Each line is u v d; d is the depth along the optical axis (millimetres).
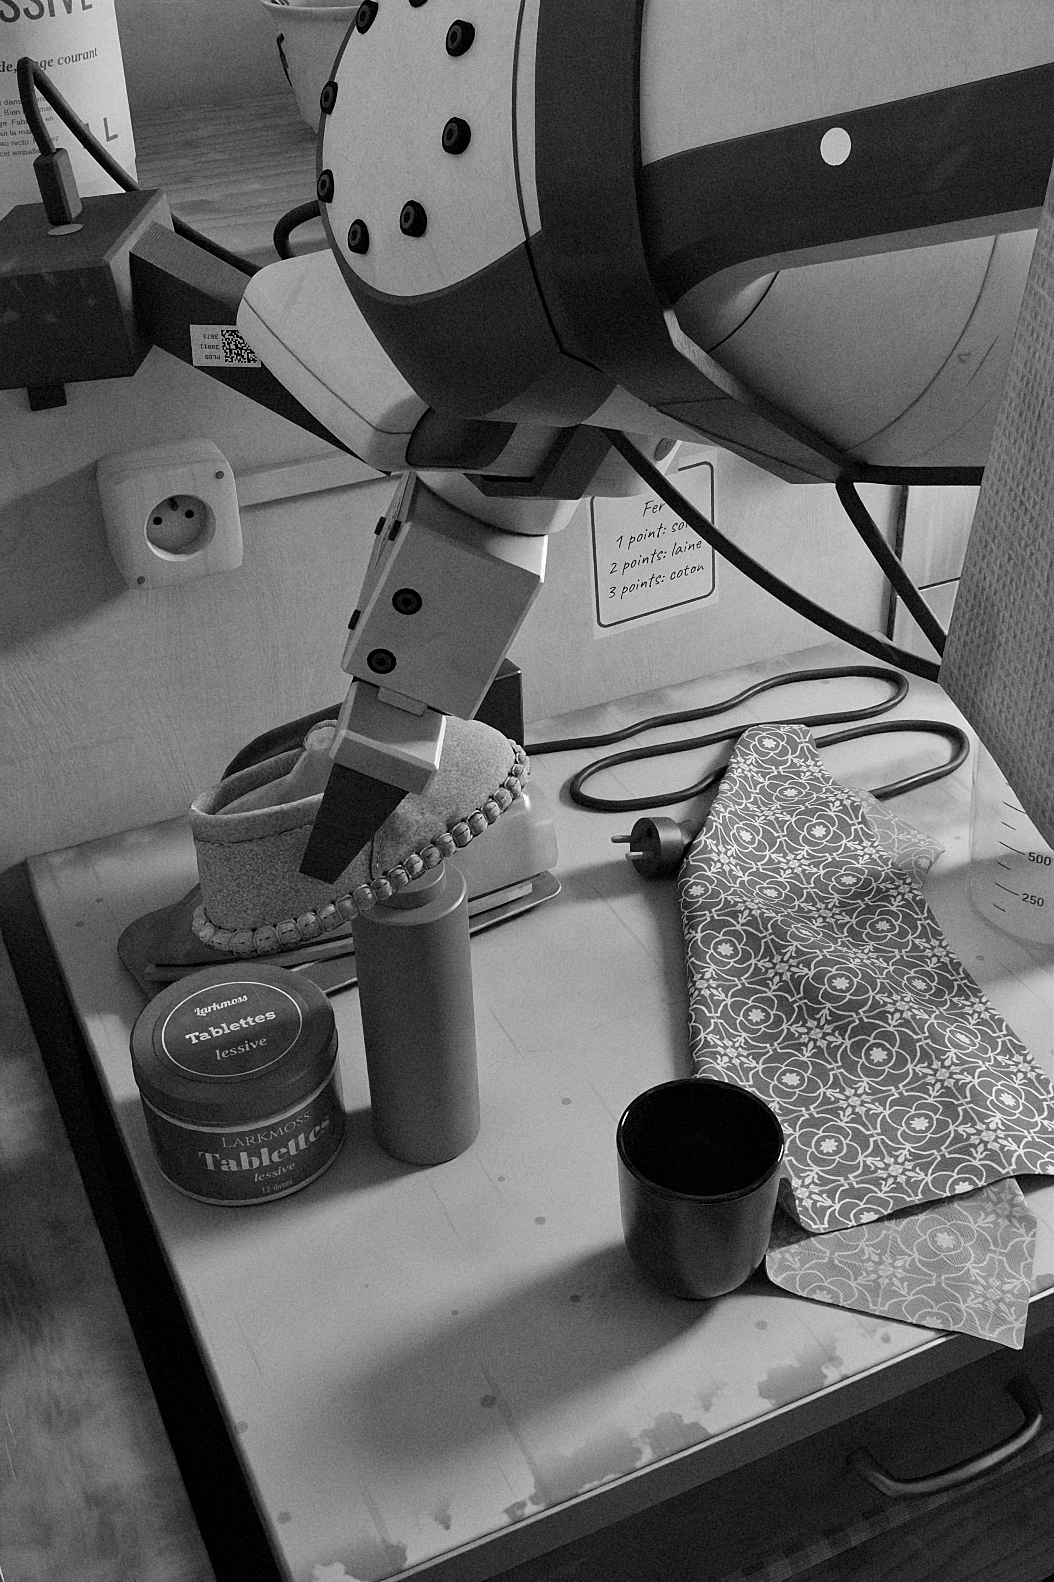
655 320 284
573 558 1158
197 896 957
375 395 405
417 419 410
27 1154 907
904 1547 1104
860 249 267
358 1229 834
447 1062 832
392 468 417
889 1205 833
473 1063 854
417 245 302
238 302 465
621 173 271
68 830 1099
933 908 1029
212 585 1054
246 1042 836
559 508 485
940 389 352
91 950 1015
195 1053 831
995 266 338
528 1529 705
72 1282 836
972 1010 951
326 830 518
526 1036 945
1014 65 229
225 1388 760
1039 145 228
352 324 418
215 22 887
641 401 327
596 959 998
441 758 562
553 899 1045
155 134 850
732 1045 927
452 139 290
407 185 300
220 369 471
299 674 1113
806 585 1259
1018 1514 1121
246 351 467
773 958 974
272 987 870
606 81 270
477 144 289
